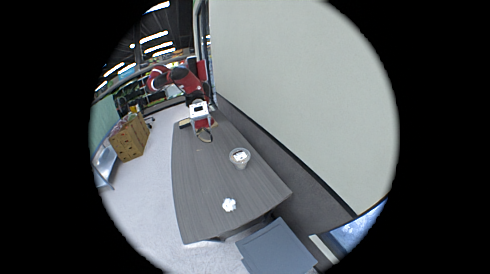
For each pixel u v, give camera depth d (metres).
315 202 0.418
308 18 0.183
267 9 0.278
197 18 1.614
